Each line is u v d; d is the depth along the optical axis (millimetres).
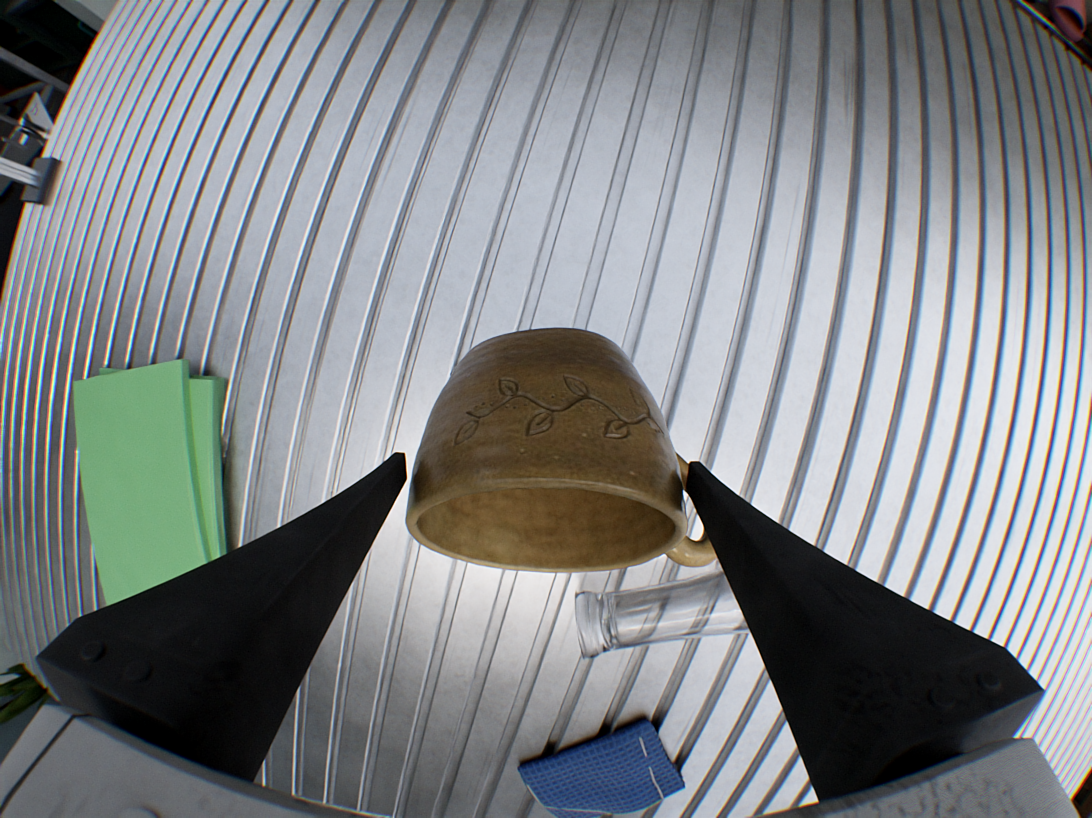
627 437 139
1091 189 277
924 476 306
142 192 352
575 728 330
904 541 308
